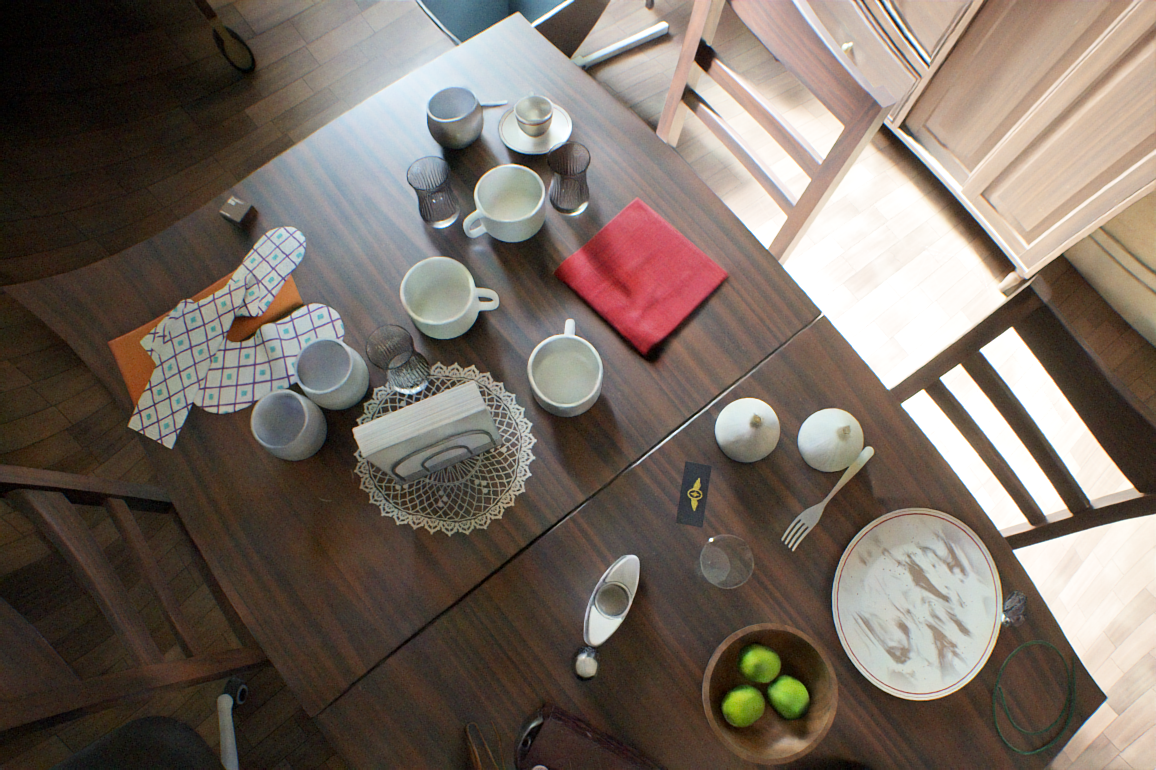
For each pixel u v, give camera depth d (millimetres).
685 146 1746
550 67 908
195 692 1457
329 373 807
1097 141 1314
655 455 832
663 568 812
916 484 850
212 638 1480
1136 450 758
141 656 768
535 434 825
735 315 866
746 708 736
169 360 795
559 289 855
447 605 789
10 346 1544
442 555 796
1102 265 1733
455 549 799
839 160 885
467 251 854
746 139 1764
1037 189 1427
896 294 1724
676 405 843
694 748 784
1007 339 1735
